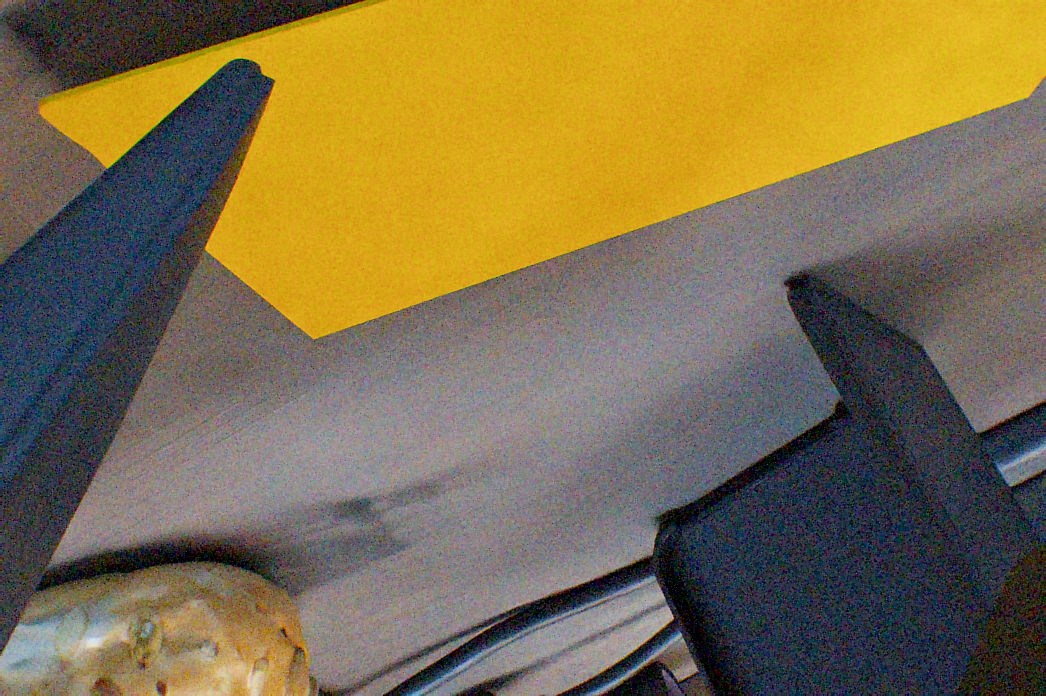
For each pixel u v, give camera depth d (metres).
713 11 0.123
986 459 0.251
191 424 0.172
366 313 0.149
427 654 0.342
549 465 0.244
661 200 0.153
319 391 0.178
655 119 0.136
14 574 0.067
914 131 0.163
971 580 0.180
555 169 0.137
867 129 0.157
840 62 0.141
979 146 0.193
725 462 0.291
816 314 0.203
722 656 0.298
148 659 0.193
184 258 0.070
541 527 0.279
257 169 0.117
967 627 0.263
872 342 0.222
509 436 0.223
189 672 0.196
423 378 0.188
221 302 0.148
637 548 0.329
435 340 0.179
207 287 0.144
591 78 0.125
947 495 0.196
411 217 0.135
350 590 0.265
